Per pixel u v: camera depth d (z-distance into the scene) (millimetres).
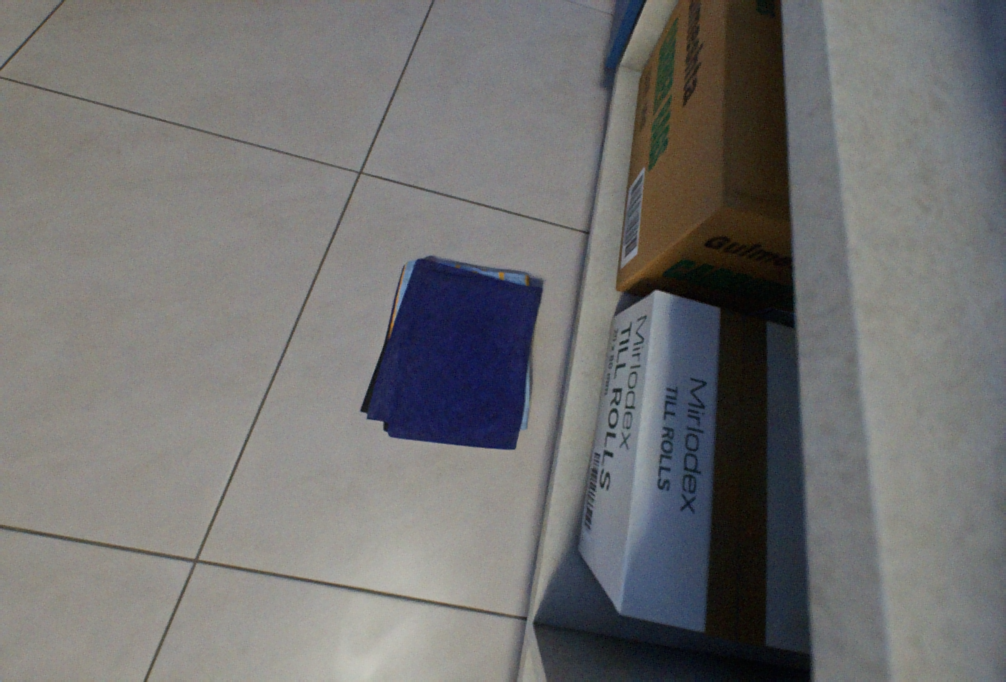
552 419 425
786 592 211
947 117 119
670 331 248
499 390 392
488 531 381
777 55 242
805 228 112
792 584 213
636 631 272
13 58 458
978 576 75
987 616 73
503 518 387
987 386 89
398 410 372
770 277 266
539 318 460
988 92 126
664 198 280
